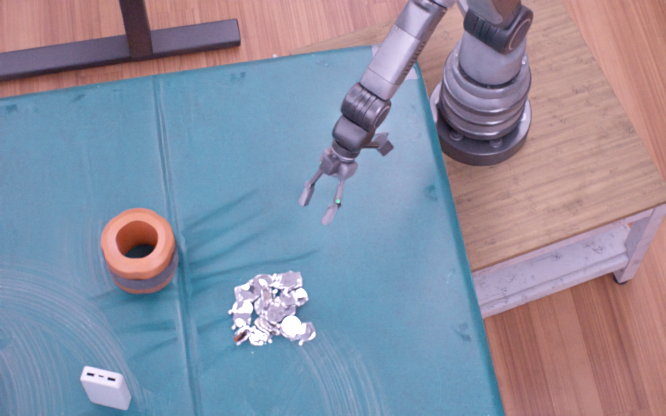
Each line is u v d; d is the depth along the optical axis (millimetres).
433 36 2663
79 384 2131
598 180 2502
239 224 2272
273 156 2339
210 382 2135
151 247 2253
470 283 2233
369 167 2330
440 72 2621
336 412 2110
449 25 2676
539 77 2616
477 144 2488
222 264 2235
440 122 2511
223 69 2434
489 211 2470
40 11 3180
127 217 2170
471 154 2481
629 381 2720
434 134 2373
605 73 3092
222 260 2239
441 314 2196
